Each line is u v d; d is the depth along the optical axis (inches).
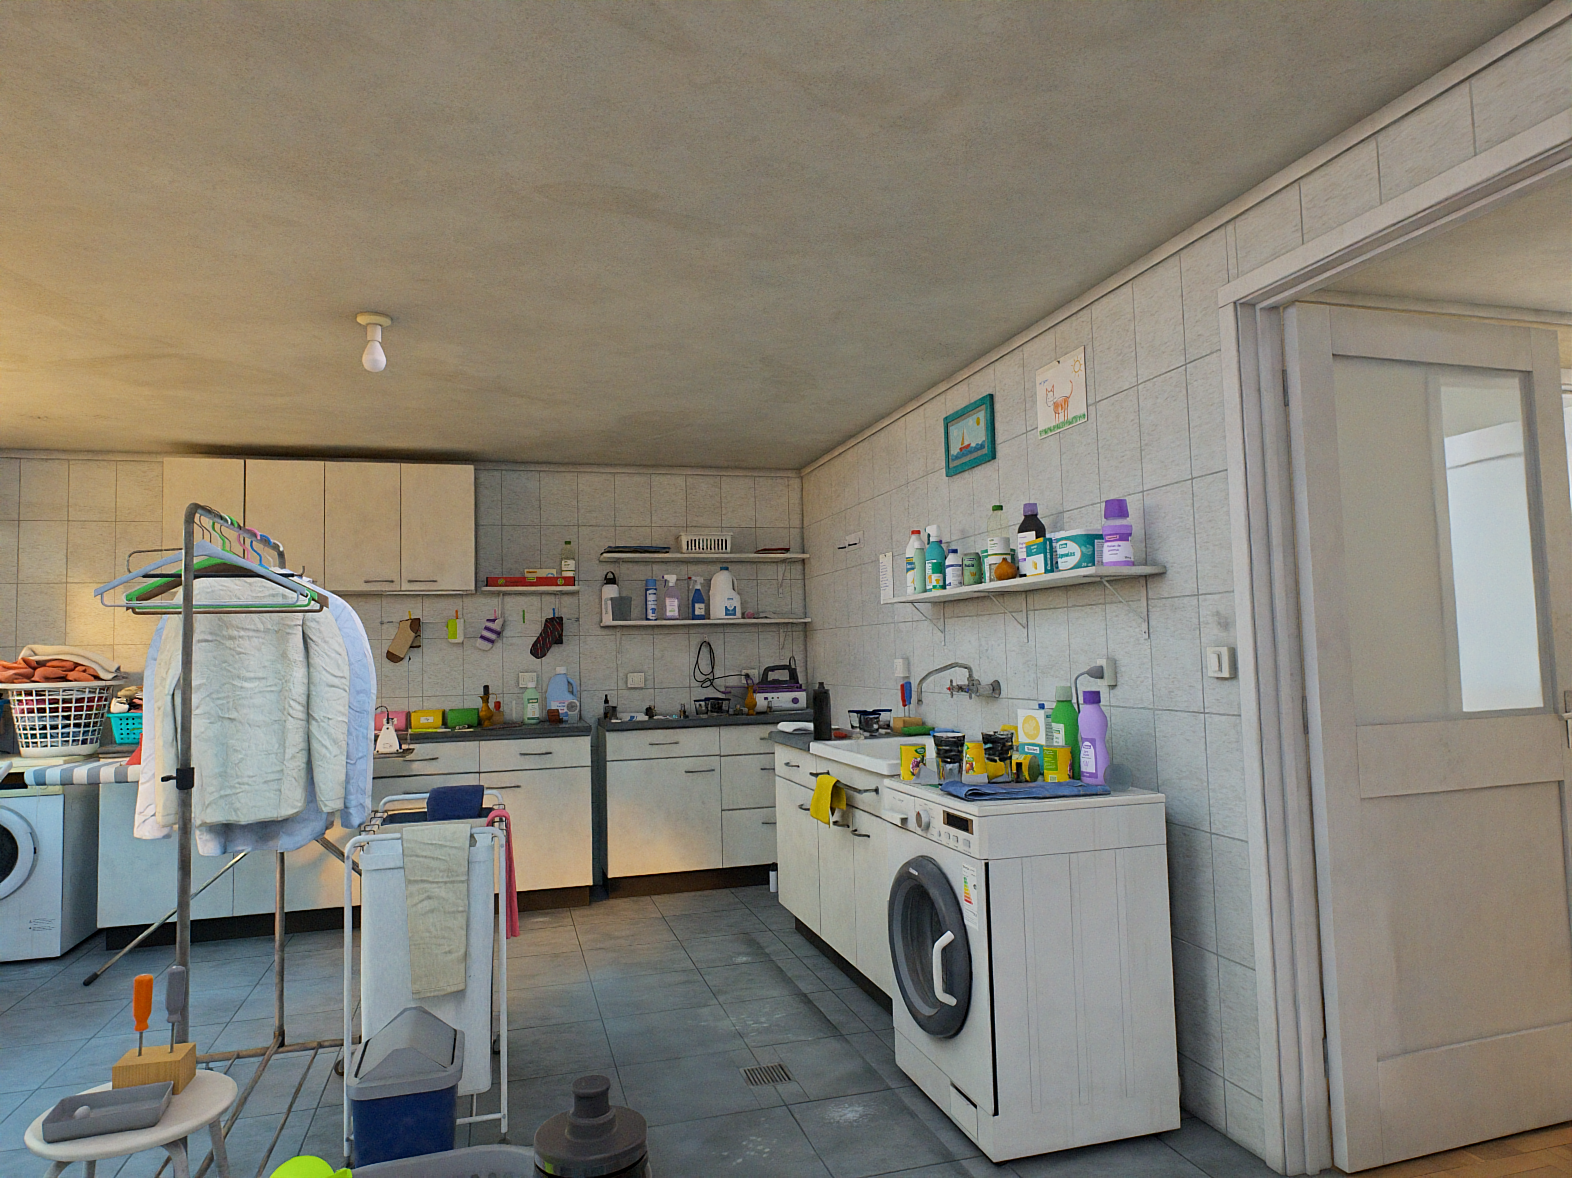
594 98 74.71
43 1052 126.43
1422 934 94.57
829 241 101.92
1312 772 92.88
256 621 101.37
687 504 222.48
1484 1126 94.55
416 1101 80.76
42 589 187.42
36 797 166.87
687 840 200.85
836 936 144.02
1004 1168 92.32
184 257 101.74
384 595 203.81
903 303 120.77
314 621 103.34
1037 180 89.73
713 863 201.97
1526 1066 96.71
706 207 93.43
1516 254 110.21
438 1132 81.19
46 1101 112.03
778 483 228.67
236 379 145.50
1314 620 92.58
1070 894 95.68
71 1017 138.92
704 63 70.65
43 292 110.16
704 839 201.81
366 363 119.47
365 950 94.19
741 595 224.41
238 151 81.07
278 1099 111.00
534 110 76.14
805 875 158.31
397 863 94.72
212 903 173.81
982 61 71.27
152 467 193.88
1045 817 95.53
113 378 143.40
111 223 93.55
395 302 116.02
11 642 185.46
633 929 176.24
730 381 153.41
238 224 94.46
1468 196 72.98
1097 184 90.81
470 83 72.35
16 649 185.59
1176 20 67.15
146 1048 73.14
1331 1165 91.23
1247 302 94.65
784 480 229.12
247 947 171.22
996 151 84.28
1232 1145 95.44
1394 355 97.92
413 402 160.98
